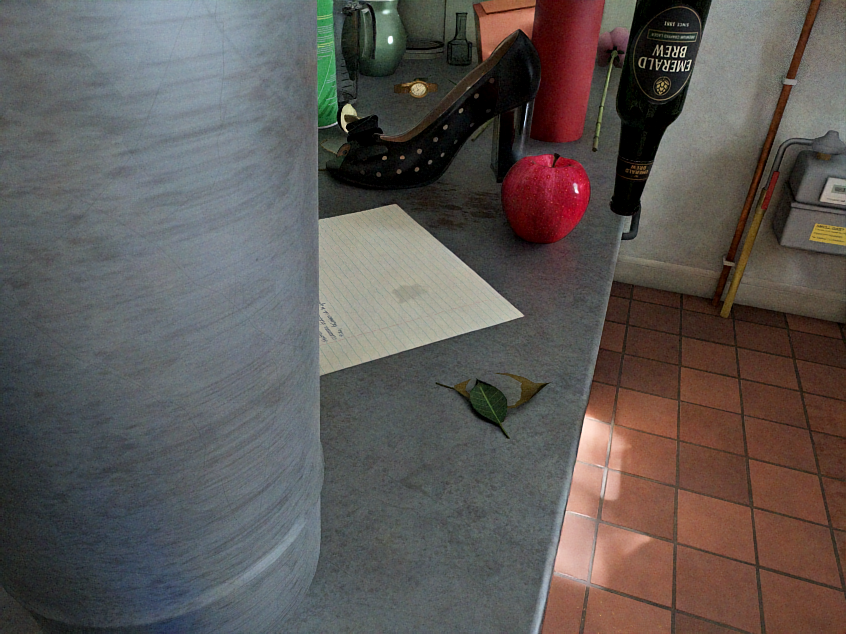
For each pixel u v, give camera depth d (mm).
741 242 2036
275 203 169
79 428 163
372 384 403
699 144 1925
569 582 1265
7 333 142
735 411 1695
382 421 375
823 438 1619
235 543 218
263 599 248
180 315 158
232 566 224
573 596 1241
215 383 177
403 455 353
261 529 226
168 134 134
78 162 126
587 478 1490
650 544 1344
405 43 1023
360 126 639
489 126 840
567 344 443
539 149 771
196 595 221
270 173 162
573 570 1288
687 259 2124
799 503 1444
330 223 589
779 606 1234
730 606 1232
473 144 780
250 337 179
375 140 645
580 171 527
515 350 436
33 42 112
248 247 165
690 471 1516
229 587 227
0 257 131
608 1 1166
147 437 172
